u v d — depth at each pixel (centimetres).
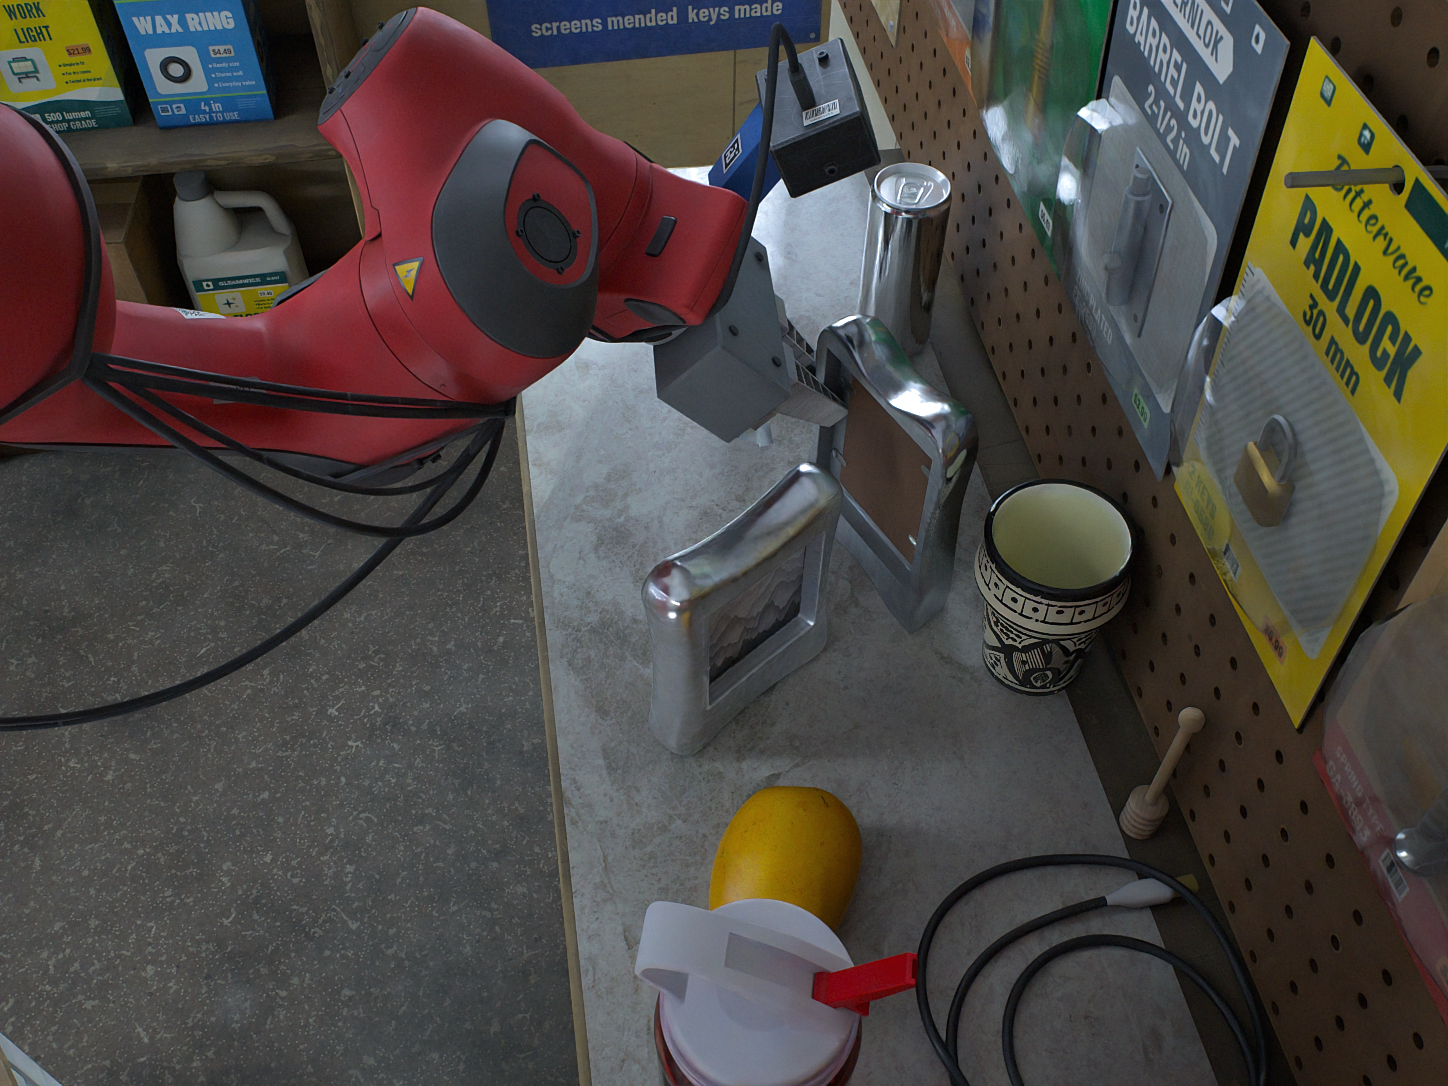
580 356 95.6
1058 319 78.7
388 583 195.9
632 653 79.5
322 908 164.1
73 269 40.9
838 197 107.8
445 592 195.0
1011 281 85.8
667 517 86.2
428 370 57.2
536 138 58.5
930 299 92.2
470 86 58.8
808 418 77.8
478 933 162.4
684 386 68.7
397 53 57.2
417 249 54.8
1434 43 43.9
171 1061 152.3
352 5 191.4
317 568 197.5
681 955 41.4
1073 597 68.3
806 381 76.0
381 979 158.7
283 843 169.5
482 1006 156.8
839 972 43.2
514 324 55.5
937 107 96.6
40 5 163.7
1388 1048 53.7
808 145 61.8
